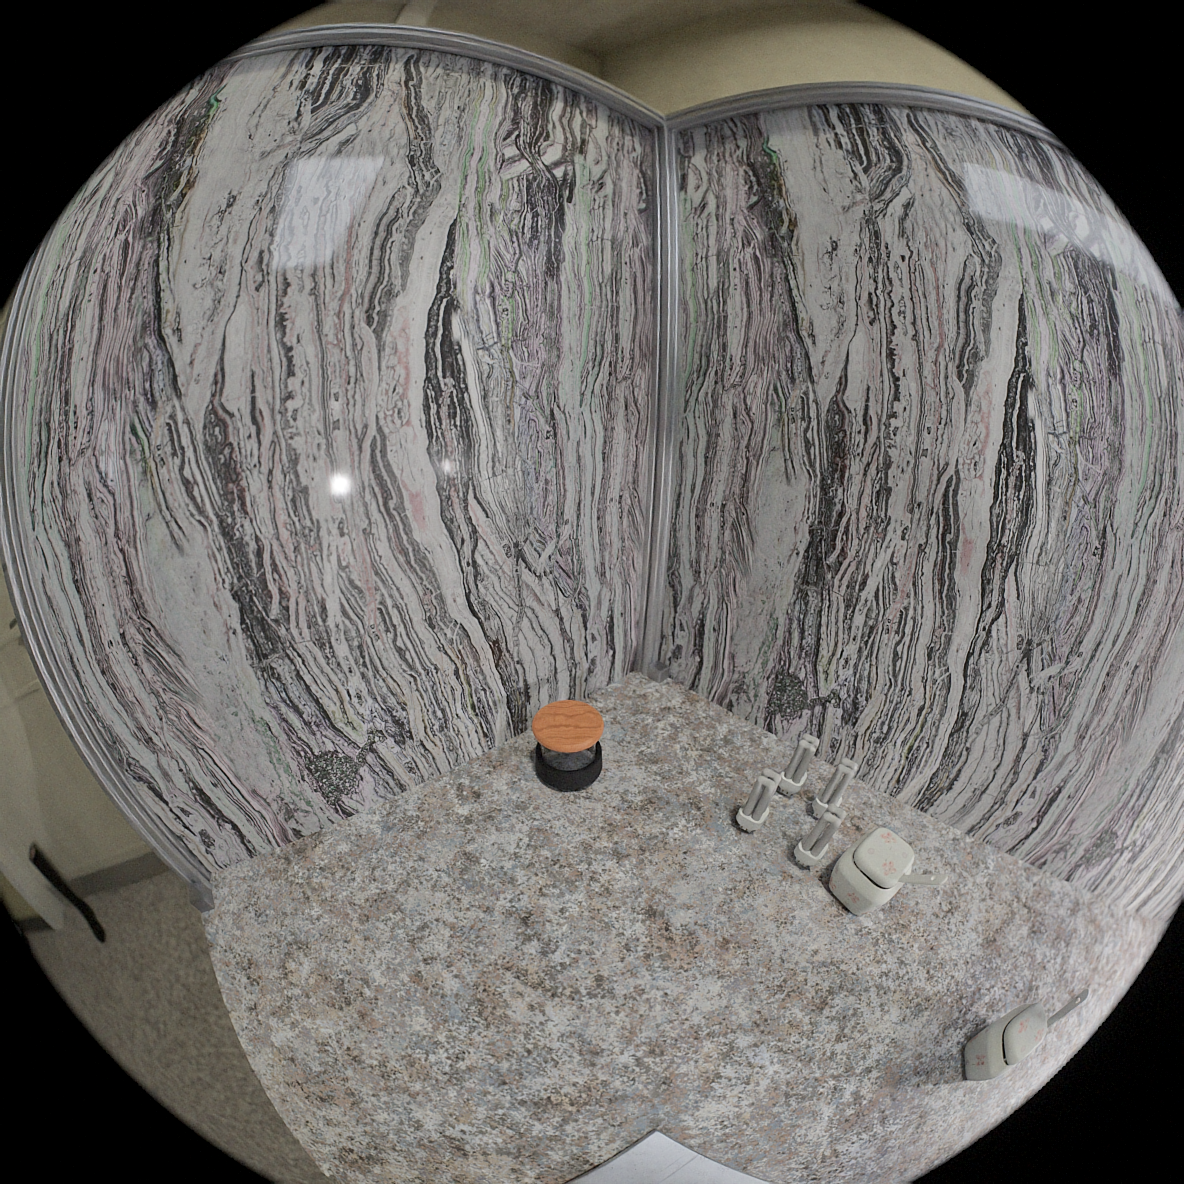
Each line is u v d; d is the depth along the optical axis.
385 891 0.355
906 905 0.302
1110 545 0.172
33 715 0.289
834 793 0.422
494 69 0.165
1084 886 0.157
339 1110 0.095
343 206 0.203
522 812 0.483
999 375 0.232
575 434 0.497
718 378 0.501
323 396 0.286
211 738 0.289
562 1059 0.206
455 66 0.139
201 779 0.283
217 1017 0.331
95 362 0.102
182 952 0.457
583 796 0.511
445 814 0.469
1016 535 0.275
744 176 0.324
